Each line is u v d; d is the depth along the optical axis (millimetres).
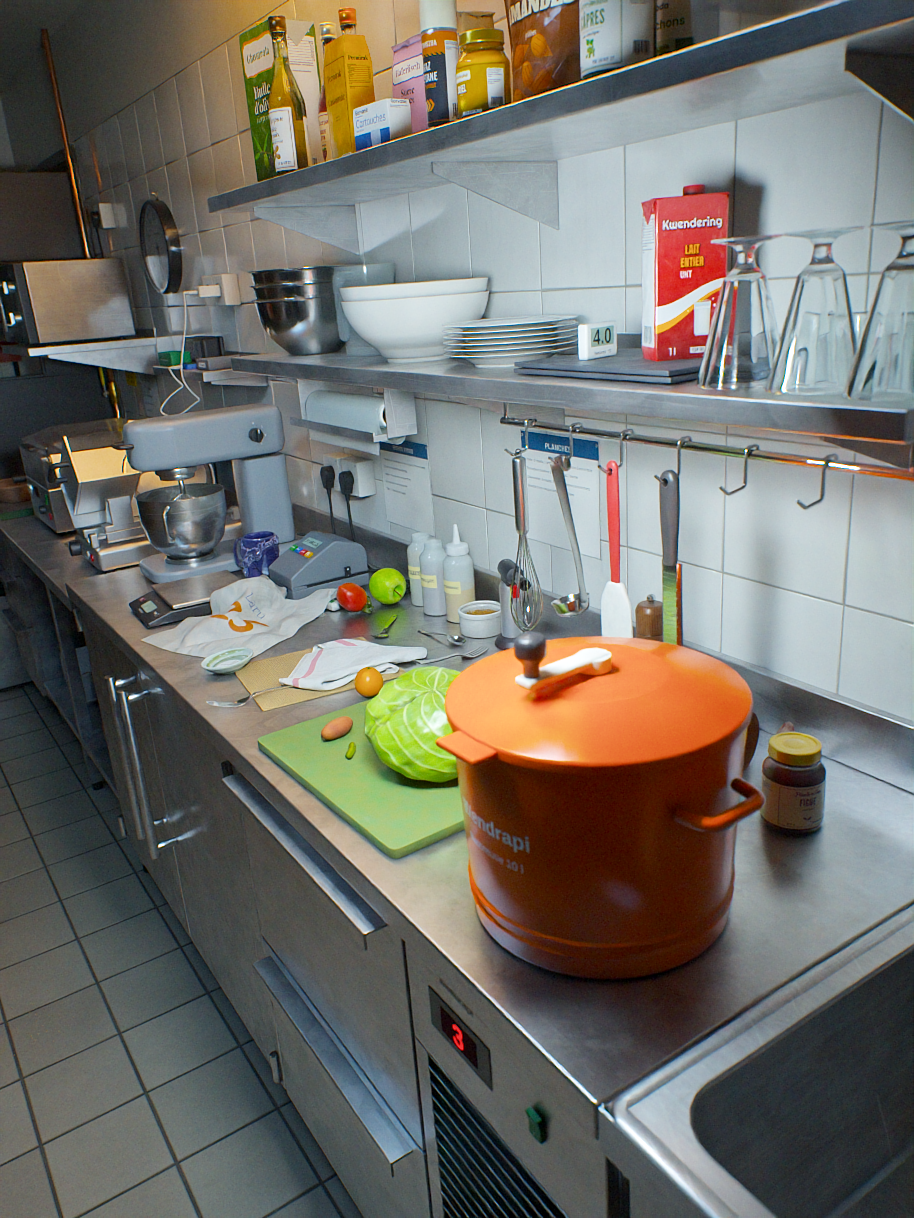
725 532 1385
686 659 1001
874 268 1103
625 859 872
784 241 1192
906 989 953
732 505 1362
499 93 1253
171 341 3286
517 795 880
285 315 1919
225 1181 1788
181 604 2025
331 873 1245
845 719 1265
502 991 926
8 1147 1899
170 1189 1782
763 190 1200
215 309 2868
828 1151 932
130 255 3436
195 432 2248
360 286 1731
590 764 833
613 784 842
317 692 1629
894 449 1014
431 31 1310
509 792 886
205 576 2208
